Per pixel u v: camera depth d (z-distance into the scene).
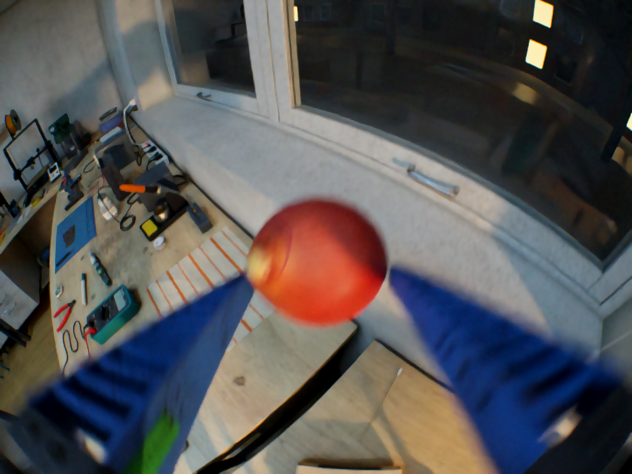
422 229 0.347
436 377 0.378
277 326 0.461
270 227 0.112
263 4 0.334
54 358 0.910
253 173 0.446
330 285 0.103
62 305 0.448
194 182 0.789
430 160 0.349
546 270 0.277
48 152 0.987
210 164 0.515
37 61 0.593
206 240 0.605
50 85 0.831
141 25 0.588
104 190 0.810
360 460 0.288
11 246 0.863
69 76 0.946
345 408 0.355
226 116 0.650
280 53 0.404
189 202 0.629
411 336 0.352
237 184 0.462
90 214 0.703
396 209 0.374
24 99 0.663
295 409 0.859
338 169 0.444
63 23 0.590
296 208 0.117
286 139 0.526
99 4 0.683
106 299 0.443
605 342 0.170
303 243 0.103
